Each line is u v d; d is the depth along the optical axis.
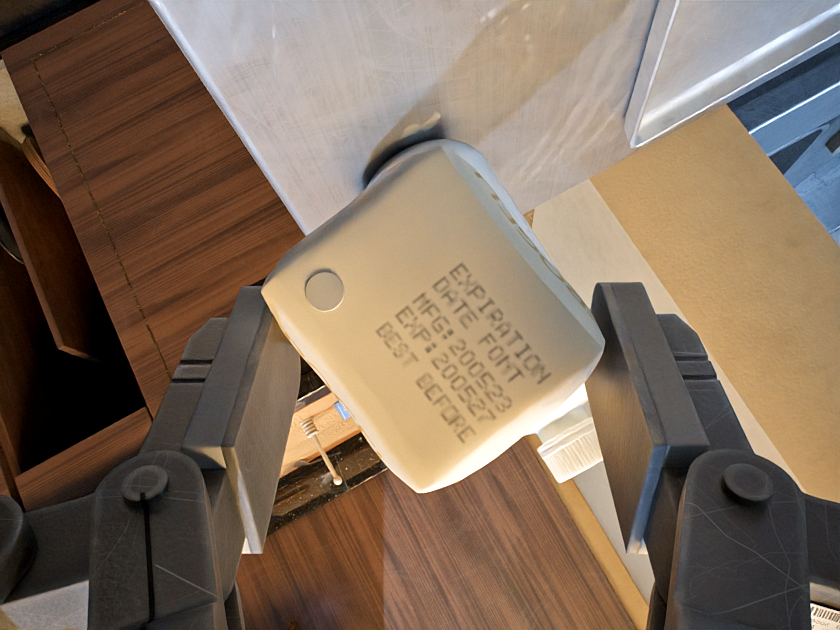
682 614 0.061
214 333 0.110
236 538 0.092
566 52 0.340
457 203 0.100
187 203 1.091
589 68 0.366
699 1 0.353
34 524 0.082
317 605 1.414
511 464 1.453
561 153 0.448
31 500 0.987
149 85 1.157
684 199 0.512
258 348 0.100
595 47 0.350
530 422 0.103
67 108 1.161
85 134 1.143
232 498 0.090
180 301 1.048
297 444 1.206
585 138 0.446
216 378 0.095
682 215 0.509
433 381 0.099
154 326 1.041
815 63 0.952
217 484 0.086
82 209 1.106
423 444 0.098
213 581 0.070
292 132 0.287
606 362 0.107
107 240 1.087
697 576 0.069
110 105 1.154
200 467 0.088
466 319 0.099
